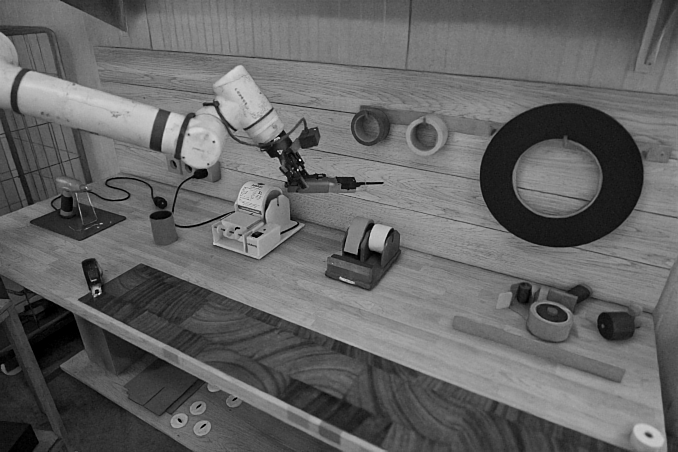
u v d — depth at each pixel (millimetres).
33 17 2008
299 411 900
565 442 832
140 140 1009
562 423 874
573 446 824
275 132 1179
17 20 2078
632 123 1028
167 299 1222
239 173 1716
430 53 1221
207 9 1524
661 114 993
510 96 1136
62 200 1620
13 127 2488
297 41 1407
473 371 998
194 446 1600
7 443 1462
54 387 2085
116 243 1500
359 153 1422
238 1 1452
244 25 1476
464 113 1210
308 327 1129
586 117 1040
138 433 1872
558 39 1062
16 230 1578
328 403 914
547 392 944
